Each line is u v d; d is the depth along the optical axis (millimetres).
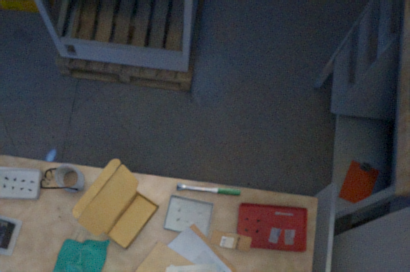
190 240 928
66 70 1909
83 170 981
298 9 2020
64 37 1747
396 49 1201
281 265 933
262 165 1873
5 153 1898
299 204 959
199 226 948
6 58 1989
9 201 969
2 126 1923
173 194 942
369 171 1670
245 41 1991
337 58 1643
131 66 1840
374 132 1705
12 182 973
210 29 2005
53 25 1649
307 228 949
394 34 1165
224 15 2019
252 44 1988
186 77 1827
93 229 881
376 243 875
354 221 1636
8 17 2031
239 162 1877
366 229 937
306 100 1930
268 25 2006
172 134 1906
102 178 831
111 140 1904
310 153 1881
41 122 1925
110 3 1901
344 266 1040
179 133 1907
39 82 1963
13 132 1917
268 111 1922
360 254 951
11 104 1944
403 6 1143
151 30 1873
